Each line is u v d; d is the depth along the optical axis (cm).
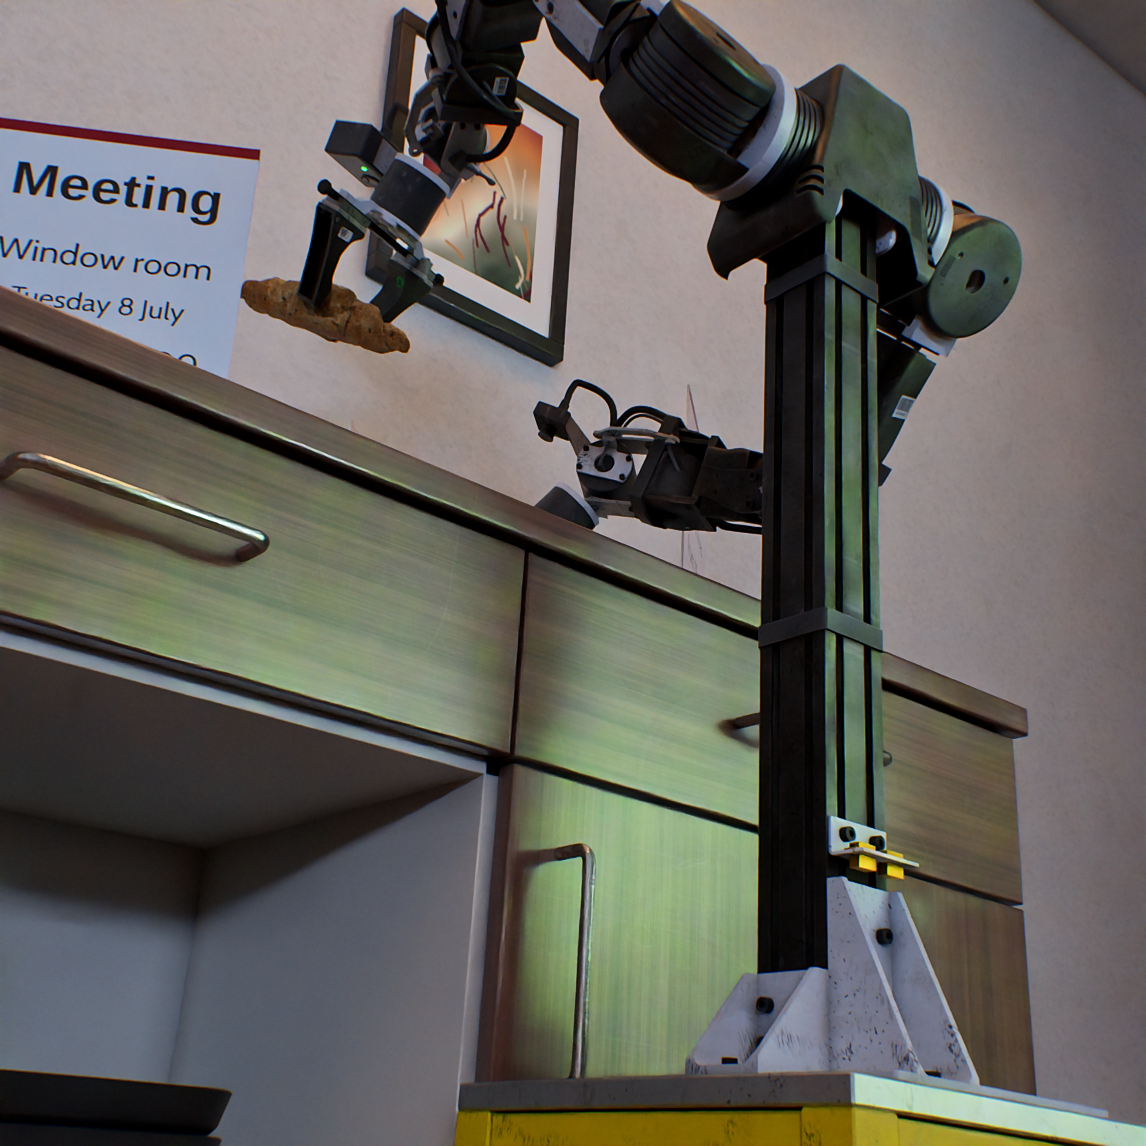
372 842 122.7
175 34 168.0
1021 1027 145.2
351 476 110.2
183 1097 99.5
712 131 113.6
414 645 109.9
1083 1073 229.0
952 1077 95.8
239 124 170.6
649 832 120.5
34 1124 93.0
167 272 124.7
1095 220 300.9
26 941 131.3
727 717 129.7
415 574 111.6
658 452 144.7
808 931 101.3
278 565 104.1
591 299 201.2
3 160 127.1
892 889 138.2
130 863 138.7
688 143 113.0
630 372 202.7
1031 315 276.1
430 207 140.6
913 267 121.8
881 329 135.1
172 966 138.9
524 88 199.4
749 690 132.3
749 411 217.2
